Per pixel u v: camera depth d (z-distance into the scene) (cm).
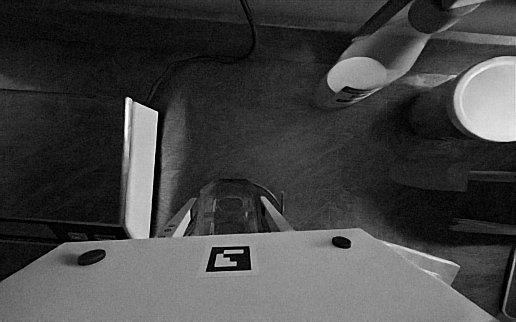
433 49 27.0
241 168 35.4
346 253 5.9
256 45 29.1
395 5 12.5
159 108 35.2
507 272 35.2
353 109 34.4
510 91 24.8
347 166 34.9
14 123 25.8
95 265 5.1
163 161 35.7
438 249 35.3
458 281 35.5
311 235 7.0
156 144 35.6
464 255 35.3
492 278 35.4
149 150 32.2
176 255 5.6
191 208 15.7
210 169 35.6
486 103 25.0
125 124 25.5
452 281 33.9
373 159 34.8
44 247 37.1
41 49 35.2
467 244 35.1
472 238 35.1
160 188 36.0
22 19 29.2
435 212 35.0
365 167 34.9
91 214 26.2
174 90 35.0
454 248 35.2
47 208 26.3
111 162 25.7
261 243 6.4
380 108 34.3
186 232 36.1
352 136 34.7
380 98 34.2
